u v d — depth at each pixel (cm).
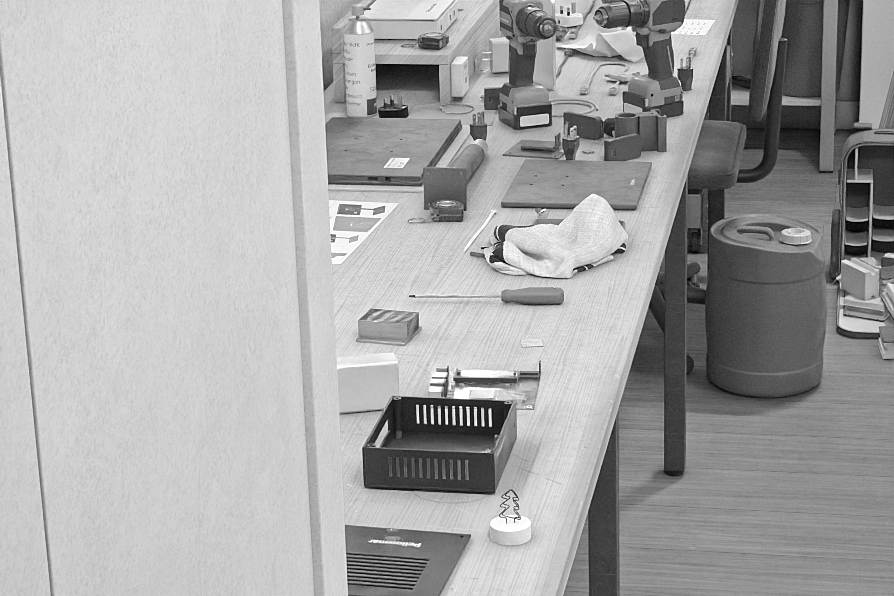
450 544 211.2
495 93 376.7
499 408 235.9
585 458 231.8
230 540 136.9
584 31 437.7
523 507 220.4
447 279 290.4
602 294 282.7
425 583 203.4
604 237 294.9
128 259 115.8
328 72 402.8
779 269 457.6
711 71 401.1
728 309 464.5
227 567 136.4
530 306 279.1
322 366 156.0
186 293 126.1
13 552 98.9
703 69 402.9
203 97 128.2
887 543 398.8
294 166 148.6
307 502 156.2
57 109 102.6
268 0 141.6
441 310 278.6
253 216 139.7
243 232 137.6
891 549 396.4
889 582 383.8
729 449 442.4
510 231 296.5
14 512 98.9
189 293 126.7
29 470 100.5
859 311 510.1
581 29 439.6
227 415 135.3
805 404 464.3
